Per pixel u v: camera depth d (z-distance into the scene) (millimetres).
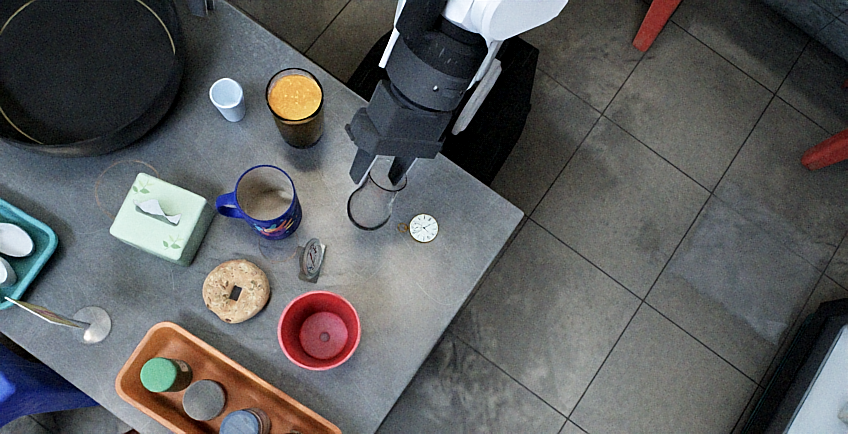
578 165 1752
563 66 1802
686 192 1770
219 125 926
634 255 1722
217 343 872
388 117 646
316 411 868
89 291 867
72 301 862
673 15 1867
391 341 895
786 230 1780
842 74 1889
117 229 822
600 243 1718
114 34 930
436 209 936
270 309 887
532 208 1716
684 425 1652
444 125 689
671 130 1800
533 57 1608
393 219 927
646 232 1737
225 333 875
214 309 857
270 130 933
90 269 872
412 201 935
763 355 1707
